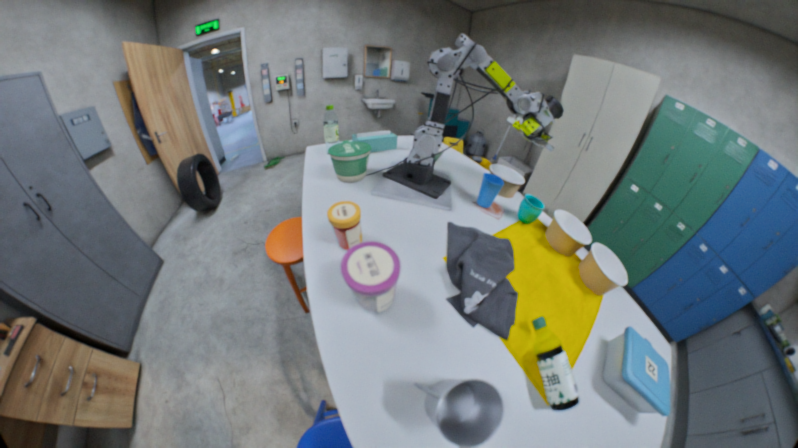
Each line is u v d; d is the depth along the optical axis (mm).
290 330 720
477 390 145
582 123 1087
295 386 494
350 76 2179
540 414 107
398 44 2077
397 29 1891
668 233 462
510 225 463
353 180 562
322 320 237
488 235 422
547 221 496
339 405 138
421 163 509
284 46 1456
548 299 274
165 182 1027
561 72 1287
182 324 472
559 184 1527
